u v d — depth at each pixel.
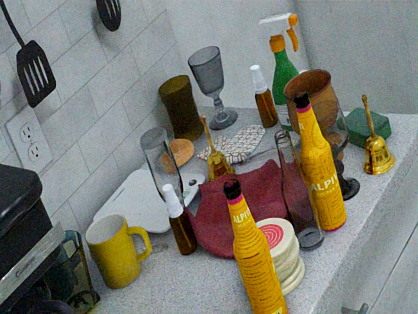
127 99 1.758
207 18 1.978
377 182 1.433
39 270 1.150
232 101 2.077
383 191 1.410
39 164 1.567
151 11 1.804
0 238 1.099
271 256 1.263
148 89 1.809
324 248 1.342
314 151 1.306
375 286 1.479
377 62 2.211
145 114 1.806
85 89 1.659
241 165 1.647
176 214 1.434
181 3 1.899
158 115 1.840
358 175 1.471
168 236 1.542
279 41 1.596
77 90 1.642
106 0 1.622
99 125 1.695
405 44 2.127
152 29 1.810
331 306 1.352
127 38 1.748
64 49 1.609
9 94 1.508
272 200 1.501
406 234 1.574
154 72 1.822
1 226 1.084
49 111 1.587
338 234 1.358
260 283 1.193
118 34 1.726
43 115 1.575
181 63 1.895
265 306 1.211
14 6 1.507
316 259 1.327
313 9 2.252
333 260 1.309
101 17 1.628
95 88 1.681
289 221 1.357
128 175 1.772
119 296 1.446
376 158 1.446
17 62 1.454
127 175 1.770
